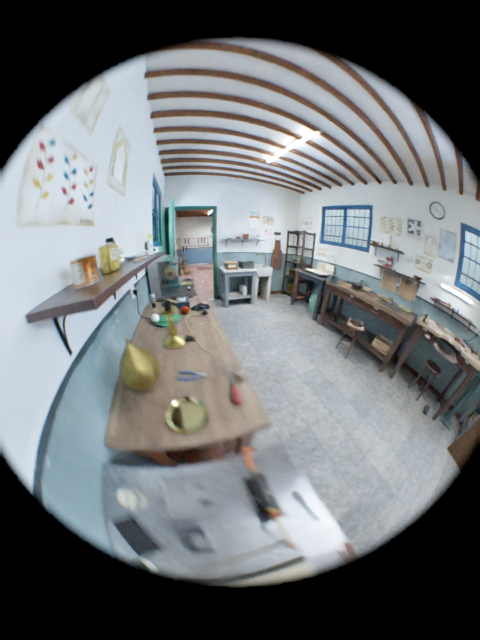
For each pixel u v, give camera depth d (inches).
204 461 27.35
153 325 38.14
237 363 27.54
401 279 56.85
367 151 26.70
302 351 80.23
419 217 33.33
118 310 27.05
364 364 65.97
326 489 19.39
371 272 77.97
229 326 103.31
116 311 26.01
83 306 6.98
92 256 9.86
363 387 52.60
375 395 46.69
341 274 103.83
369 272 79.52
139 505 4.51
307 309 130.87
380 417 36.14
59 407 6.25
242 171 85.20
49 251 7.23
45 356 6.54
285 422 44.47
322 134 29.18
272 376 65.07
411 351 52.16
